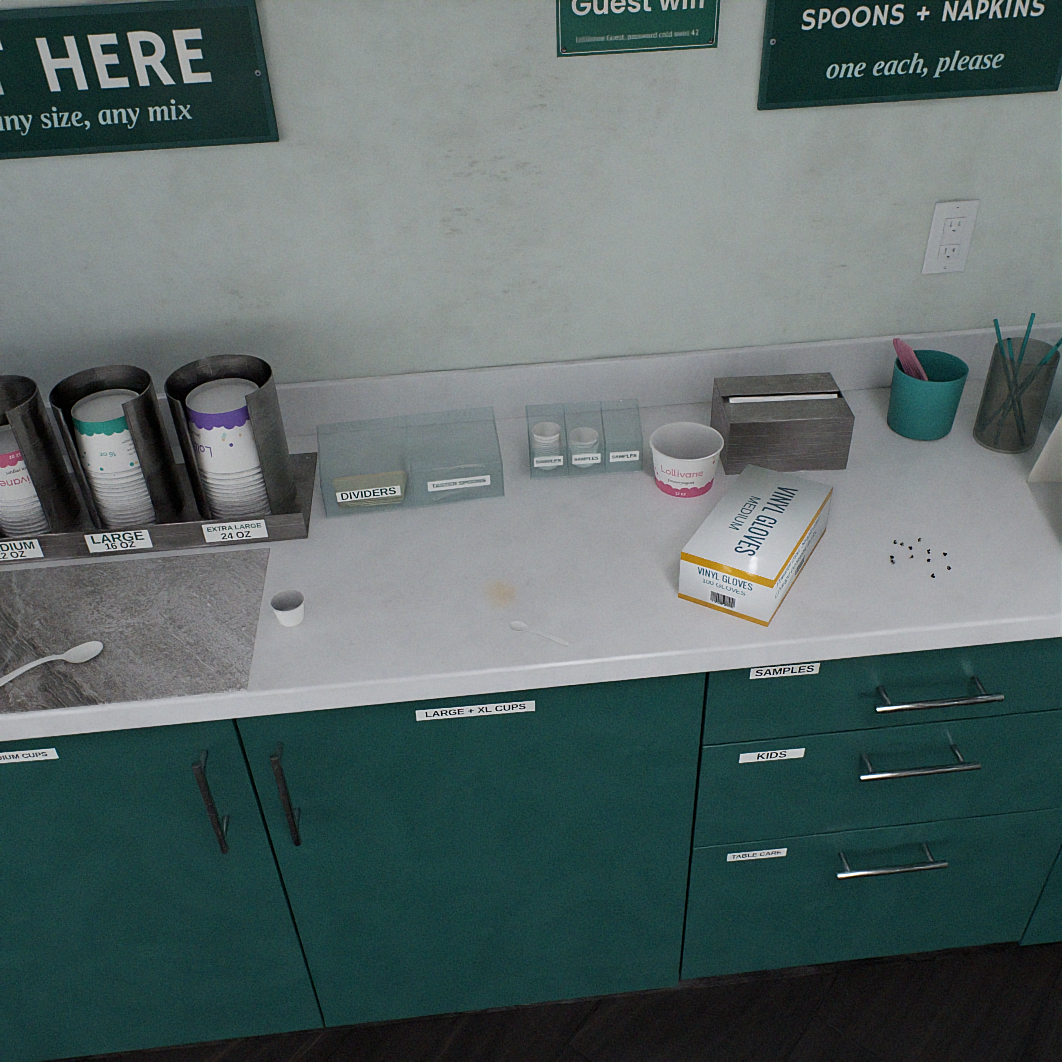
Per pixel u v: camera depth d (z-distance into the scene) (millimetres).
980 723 1433
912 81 1467
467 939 1612
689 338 1685
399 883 1511
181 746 1301
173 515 1512
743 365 1701
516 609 1332
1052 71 1479
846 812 1520
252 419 1407
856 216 1591
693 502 1507
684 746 1398
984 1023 1794
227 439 1425
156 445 1448
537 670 1252
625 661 1258
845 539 1425
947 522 1448
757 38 1425
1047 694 1411
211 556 1439
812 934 1704
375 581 1387
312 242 1528
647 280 1618
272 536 1461
